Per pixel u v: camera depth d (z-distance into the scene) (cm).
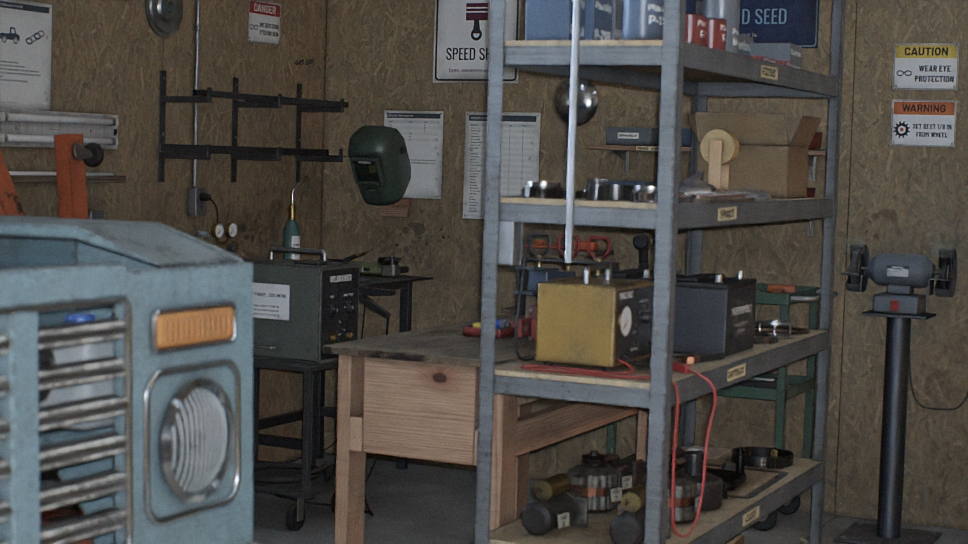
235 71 685.3
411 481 699.3
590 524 400.4
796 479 468.2
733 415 671.2
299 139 731.3
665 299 359.7
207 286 275.0
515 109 708.3
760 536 613.4
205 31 664.6
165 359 265.2
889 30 636.2
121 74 617.8
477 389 402.6
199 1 656.4
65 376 241.7
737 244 667.2
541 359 388.3
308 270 595.5
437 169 725.9
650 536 363.7
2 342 229.5
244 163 695.1
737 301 423.6
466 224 721.2
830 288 490.9
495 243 377.3
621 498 378.6
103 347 302.7
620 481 428.1
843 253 648.1
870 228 643.0
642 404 363.5
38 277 236.1
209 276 275.5
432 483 696.4
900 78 634.9
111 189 616.3
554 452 707.4
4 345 229.7
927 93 630.8
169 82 644.9
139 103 628.7
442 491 680.2
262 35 701.6
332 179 750.4
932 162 631.2
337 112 721.0
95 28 602.7
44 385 238.5
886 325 641.9
